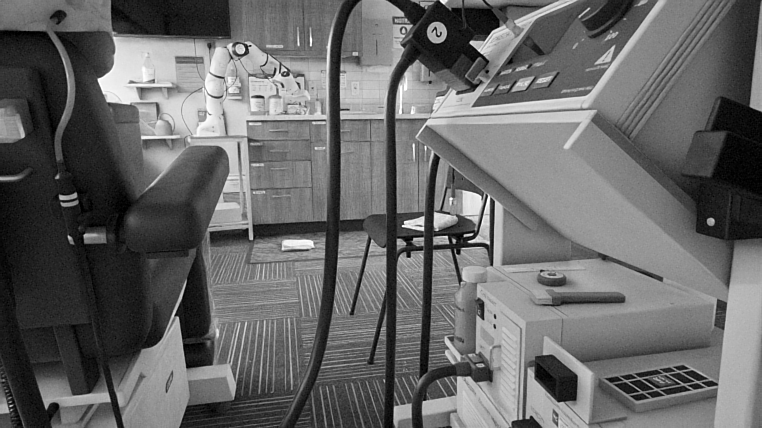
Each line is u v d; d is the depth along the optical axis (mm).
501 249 1056
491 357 823
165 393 1131
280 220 3769
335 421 1403
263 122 3626
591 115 457
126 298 746
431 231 1134
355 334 1987
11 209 638
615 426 594
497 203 1060
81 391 786
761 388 495
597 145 462
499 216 1054
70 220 612
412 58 823
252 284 2639
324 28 3861
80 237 628
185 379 1362
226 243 3585
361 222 3974
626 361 755
